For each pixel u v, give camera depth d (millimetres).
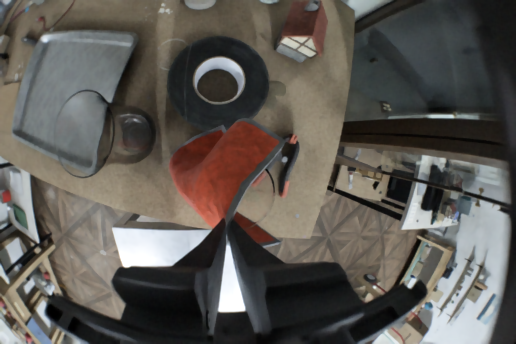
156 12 196
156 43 212
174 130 247
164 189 257
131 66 207
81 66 171
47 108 158
